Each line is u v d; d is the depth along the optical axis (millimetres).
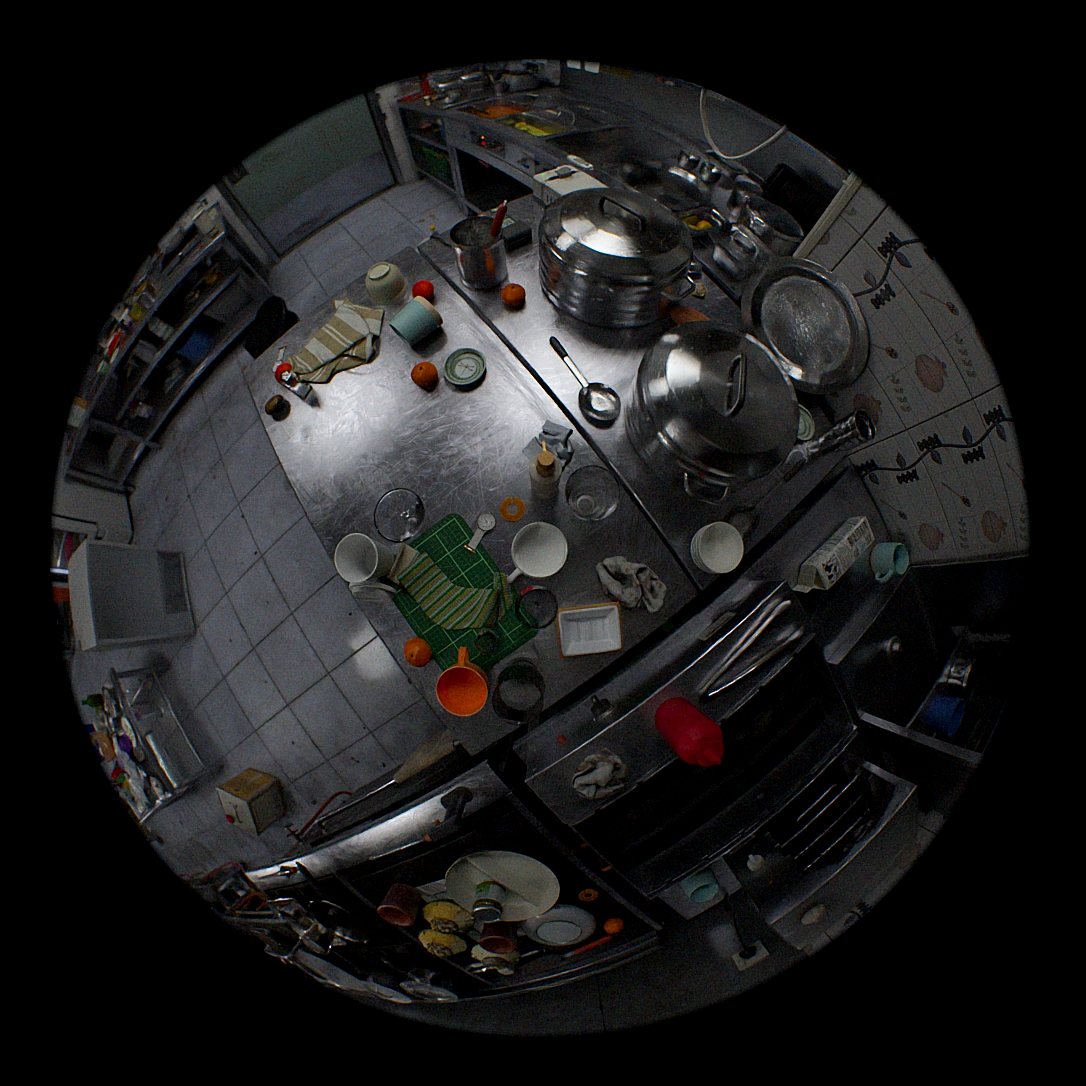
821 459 869
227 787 1388
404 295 900
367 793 1073
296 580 1761
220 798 1340
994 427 352
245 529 1779
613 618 805
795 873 517
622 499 862
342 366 877
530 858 824
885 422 720
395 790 1158
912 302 416
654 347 706
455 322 892
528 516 860
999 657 468
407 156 1688
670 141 958
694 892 780
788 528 910
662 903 1024
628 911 819
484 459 869
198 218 736
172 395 1636
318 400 881
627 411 842
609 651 806
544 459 657
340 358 879
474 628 839
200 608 1751
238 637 1741
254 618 1748
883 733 699
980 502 495
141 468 1813
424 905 770
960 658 605
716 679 691
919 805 566
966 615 626
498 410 876
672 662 795
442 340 889
